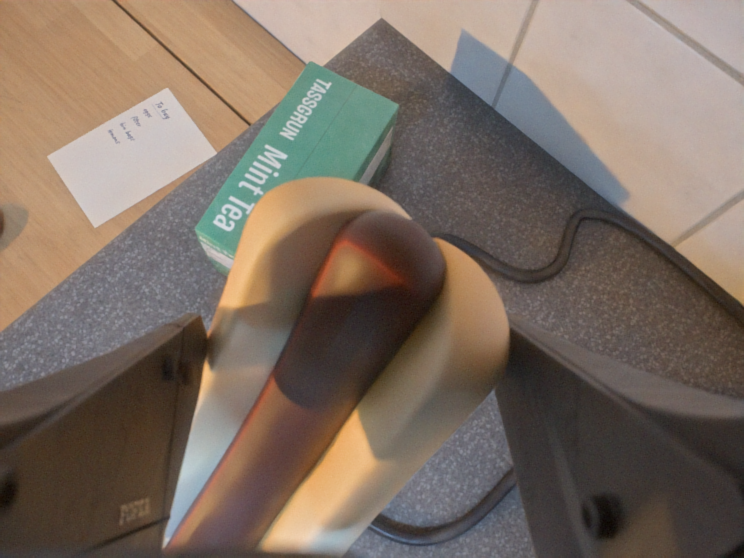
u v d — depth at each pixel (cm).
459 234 40.7
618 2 30.3
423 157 42.4
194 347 13.8
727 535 6.2
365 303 11.2
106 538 9.4
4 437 6.8
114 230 56.8
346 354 12.4
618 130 36.5
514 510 35.4
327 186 12.2
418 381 11.7
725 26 27.3
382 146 37.0
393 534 34.1
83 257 55.9
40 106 60.6
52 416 7.8
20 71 61.8
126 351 10.8
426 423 12.2
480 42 39.9
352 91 35.9
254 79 62.5
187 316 13.8
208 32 64.1
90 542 8.9
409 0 42.2
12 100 60.7
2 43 62.7
